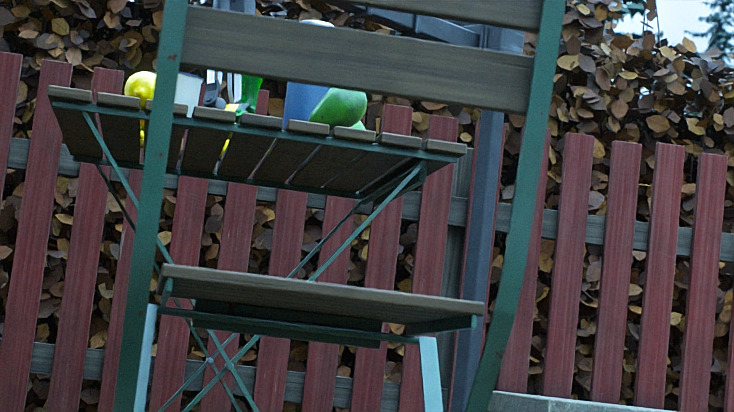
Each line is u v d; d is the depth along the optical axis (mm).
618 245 3207
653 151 4017
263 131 1932
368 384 3080
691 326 3215
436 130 3167
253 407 1895
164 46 1300
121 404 1411
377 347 1680
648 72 4107
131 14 3939
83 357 2987
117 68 3747
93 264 3012
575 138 3218
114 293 3012
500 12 1353
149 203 1312
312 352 3068
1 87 3020
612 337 3182
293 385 3074
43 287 3542
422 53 1352
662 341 3200
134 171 3047
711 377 3988
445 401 3125
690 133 4172
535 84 1352
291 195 3097
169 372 3013
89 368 3007
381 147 1957
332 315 1677
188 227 3053
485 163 2781
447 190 3156
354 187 2470
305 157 2173
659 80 4028
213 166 2409
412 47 1351
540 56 1350
